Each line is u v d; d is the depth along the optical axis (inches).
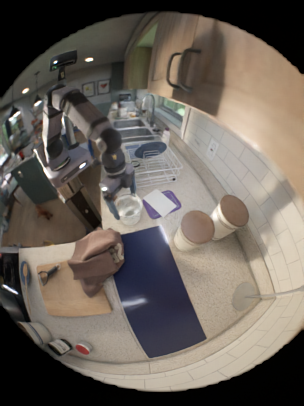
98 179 73.53
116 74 55.41
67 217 54.37
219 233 17.83
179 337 9.46
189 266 17.29
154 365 4.35
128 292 13.74
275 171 11.51
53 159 15.92
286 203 10.46
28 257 11.55
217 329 10.00
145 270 16.18
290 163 3.11
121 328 9.76
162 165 28.89
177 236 17.30
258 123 4.11
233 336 6.89
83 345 4.55
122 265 16.12
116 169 12.16
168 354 6.95
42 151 15.07
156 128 44.61
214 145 22.45
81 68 49.12
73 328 6.99
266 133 3.91
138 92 71.13
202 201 25.58
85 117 7.86
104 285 13.76
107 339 7.69
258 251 15.62
